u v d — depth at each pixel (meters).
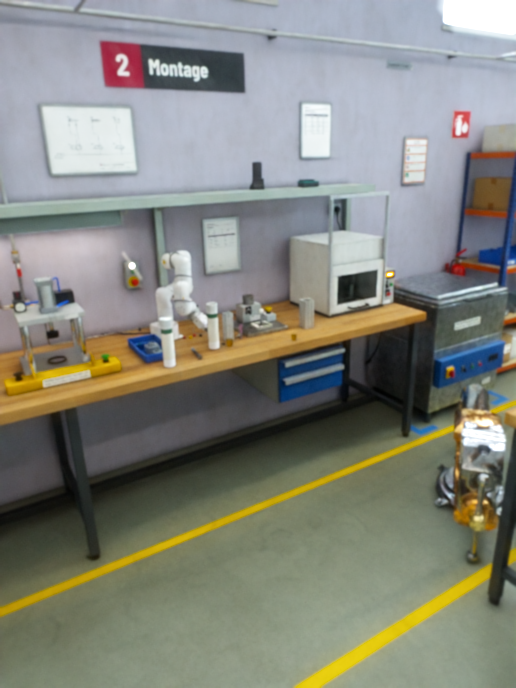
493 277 4.548
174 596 2.194
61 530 2.611
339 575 2.280
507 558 2.032
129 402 3.047
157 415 3.171
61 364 2.346
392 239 3.783
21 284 2.494
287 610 2.110
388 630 2.008
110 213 2.494
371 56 3.245
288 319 3.016
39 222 2.340
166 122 2.702
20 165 2.410
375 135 3.435
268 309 2.910
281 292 3.397
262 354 2.527
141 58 2.548
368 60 3.241
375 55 3.258
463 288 3.446
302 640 1.976
